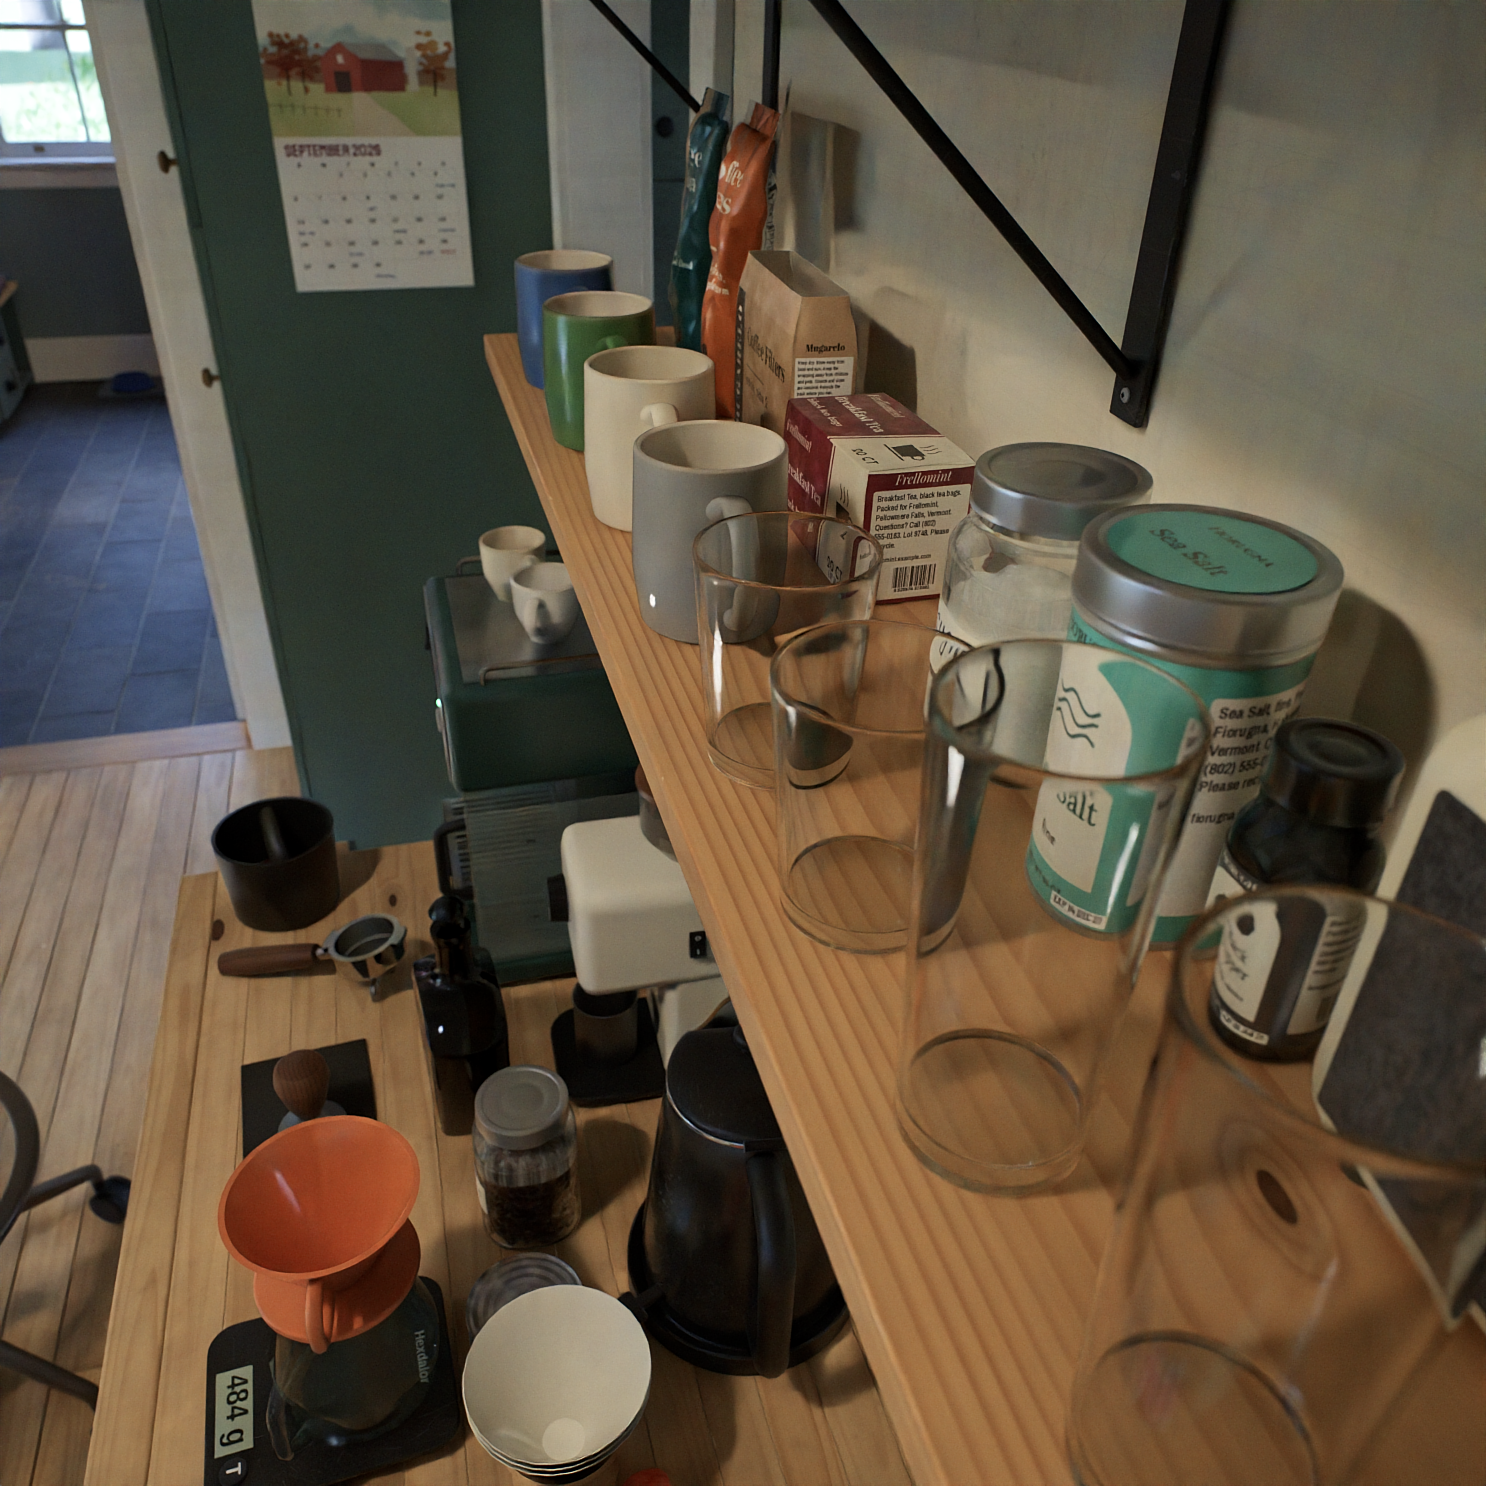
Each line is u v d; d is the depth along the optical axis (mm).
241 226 2066
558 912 1038
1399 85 412
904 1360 317
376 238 2126
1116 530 423
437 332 2237
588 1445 804
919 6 744
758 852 495
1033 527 477
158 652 3654
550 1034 1158
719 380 931
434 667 1141
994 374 709
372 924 1216
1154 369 562
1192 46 499
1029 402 674
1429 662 430
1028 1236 349
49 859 2824
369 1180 814
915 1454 308
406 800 2731
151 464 4963
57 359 5813
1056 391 646
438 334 2239
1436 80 398
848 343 753
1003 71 658
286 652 2477
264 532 2341
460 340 2255
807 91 942
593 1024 1090
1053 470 497
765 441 641
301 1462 820
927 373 796
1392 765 357
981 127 689
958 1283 336
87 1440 1735
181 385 2726
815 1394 887
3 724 3300
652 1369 899
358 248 2126
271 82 1968
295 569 2394
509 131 2100
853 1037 411
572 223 2080
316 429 2269
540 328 972
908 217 795
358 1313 776
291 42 1948
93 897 2716
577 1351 828
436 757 2695
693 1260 869
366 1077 1118
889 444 681
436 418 2316
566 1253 977
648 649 637
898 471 647
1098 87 577
